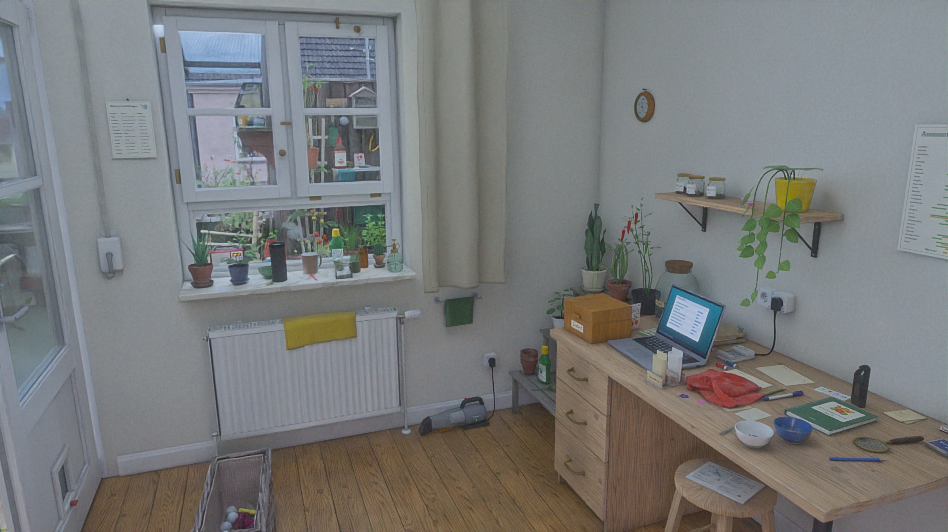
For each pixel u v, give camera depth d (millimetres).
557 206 3494
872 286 2028
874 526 2096
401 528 2570
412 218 3219
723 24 2545
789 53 2254
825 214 2087
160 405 2981
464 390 3533
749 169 2481
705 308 2340
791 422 1787
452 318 3335
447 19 2901
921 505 1937
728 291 2650
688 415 1908
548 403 3151
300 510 2696
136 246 2803
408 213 3206
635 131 3178
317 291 3127
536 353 3462
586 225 3584
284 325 2977
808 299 2268
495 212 3169
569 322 2664
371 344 3166
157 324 2902
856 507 1472
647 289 3083
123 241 2781
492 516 2642
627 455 2459
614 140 3365
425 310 3350
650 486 2535
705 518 2614
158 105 2718
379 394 3238
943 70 1767
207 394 3046
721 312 2260
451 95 2971
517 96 3277
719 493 2021
